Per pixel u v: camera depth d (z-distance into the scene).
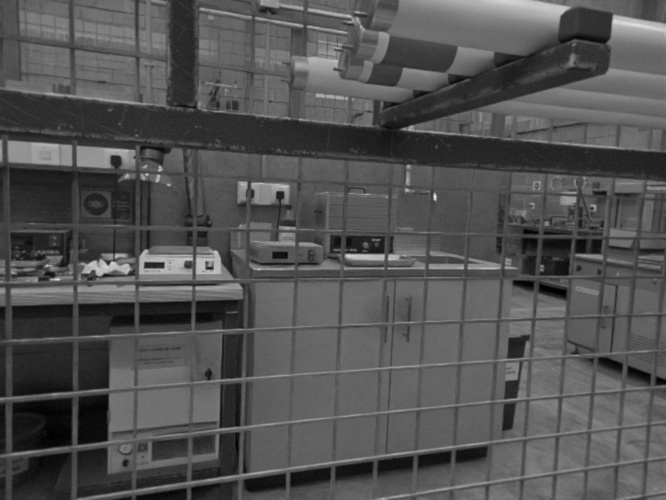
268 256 1.844
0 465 1.823
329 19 2.397
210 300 1.630
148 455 1.743
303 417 1.870
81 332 2.188
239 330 0.496
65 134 0.372
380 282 1.912
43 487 1.893
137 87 0.447
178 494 1.870
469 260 2.313
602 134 6.473
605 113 0.465
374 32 0.282
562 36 0.248
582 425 2.623
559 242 7.125
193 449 1.792
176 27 0.387
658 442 2.485
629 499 0.690
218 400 1.785
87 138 0.378
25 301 1.440
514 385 2.485
